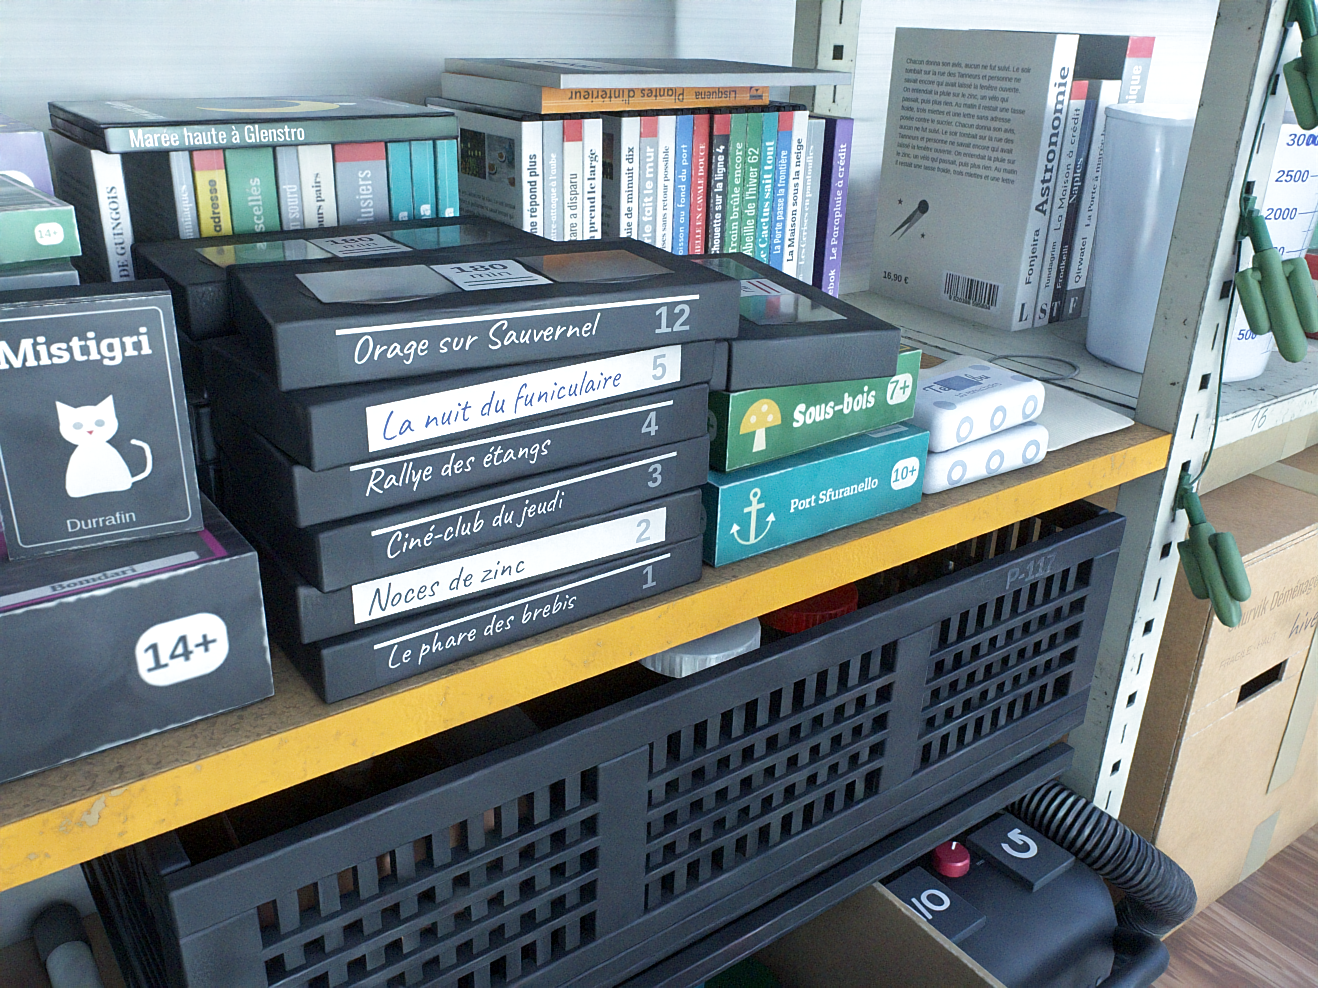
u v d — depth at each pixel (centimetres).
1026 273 96.5
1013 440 66.5
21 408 38.2
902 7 127.2
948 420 62.1
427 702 45.5
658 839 55.9
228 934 42.5
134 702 40.3
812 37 93.7
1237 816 105.3
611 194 74.3
